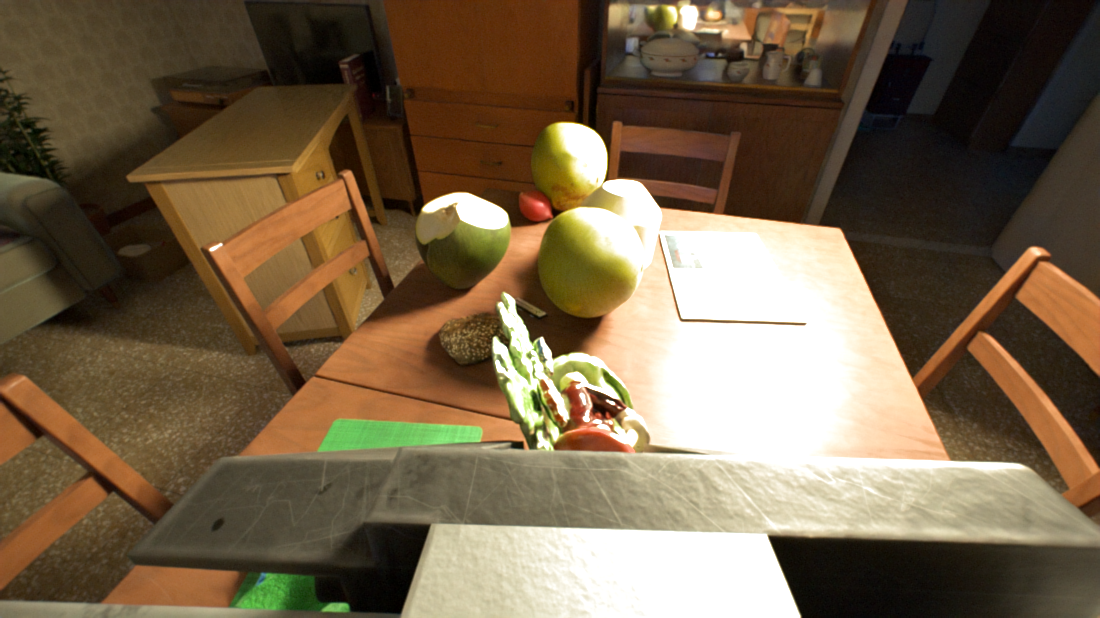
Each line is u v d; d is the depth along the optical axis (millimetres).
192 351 1799
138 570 466
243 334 1715
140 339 1854
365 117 2393
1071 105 3269
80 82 2367
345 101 1982
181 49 2806
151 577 461
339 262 1105
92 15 2373
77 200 2430
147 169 1337
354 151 2445
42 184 1668
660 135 1378
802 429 604
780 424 610
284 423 610
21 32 2136
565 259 652
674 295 837
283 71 2537
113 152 2550
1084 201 1878
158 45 2683
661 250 962
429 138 2286
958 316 1980
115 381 1674
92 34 2384
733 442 587
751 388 660
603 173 1018
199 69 2915
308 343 1836
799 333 755
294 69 2513
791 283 868
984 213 2752
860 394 651
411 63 2081
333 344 1832
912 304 2046
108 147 2525
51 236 1696
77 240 1773
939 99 4088
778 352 719
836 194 2964
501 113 2113
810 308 807
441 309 803
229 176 1370
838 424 610
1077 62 3126
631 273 670
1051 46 3136
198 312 1991
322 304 1701
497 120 2138
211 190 1385
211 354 1786
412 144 2333
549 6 1802
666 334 752
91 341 1844
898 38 3907
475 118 2160
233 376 1694
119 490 670
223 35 2730
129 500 690
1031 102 3341
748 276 874
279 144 1512
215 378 1686
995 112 3430
